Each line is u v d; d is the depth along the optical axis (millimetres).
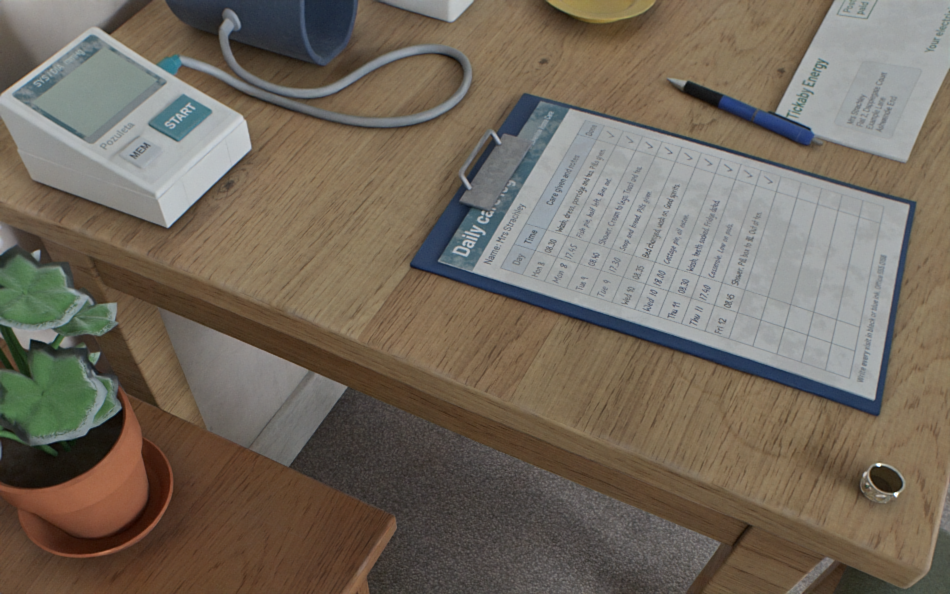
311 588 547
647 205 525
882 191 547
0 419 385
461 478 1316
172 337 912
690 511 517
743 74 613
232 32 597
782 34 639
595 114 577
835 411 450
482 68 609
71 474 493
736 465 430
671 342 468
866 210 530
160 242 507
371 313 480
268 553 559
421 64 610
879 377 459
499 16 647
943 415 450
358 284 491
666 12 654
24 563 552
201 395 1018
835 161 562
